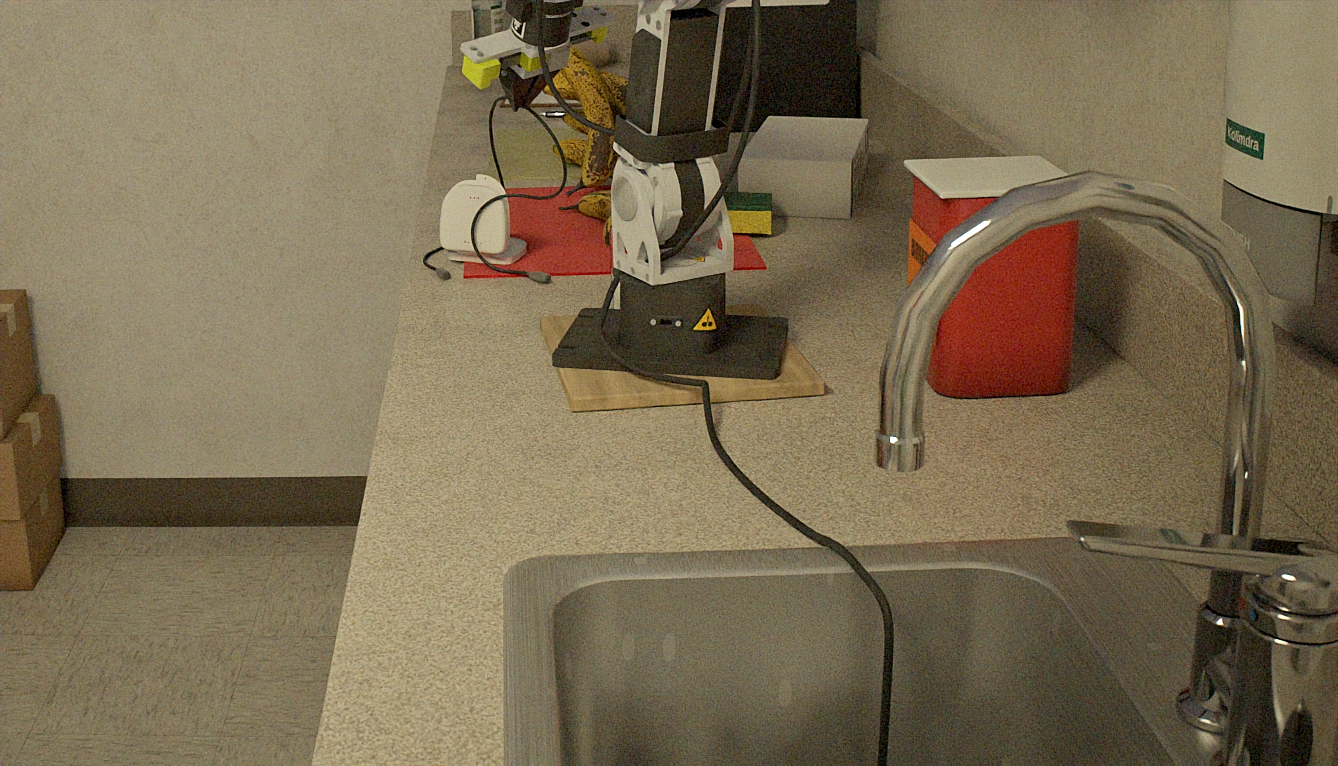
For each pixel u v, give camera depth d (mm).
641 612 921
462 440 1137
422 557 958
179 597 2776
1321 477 900
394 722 778
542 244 1632
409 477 1077
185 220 2946
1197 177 1156
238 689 2463
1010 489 1001
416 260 1606
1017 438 1081
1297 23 822
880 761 887
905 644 913
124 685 2485
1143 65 1254
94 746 2313
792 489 1024
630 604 921
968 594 906
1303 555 638
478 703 792
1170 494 975
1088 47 1378
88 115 2916
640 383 1198
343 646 855
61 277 2985
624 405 1178
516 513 1013
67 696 2456
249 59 2876
